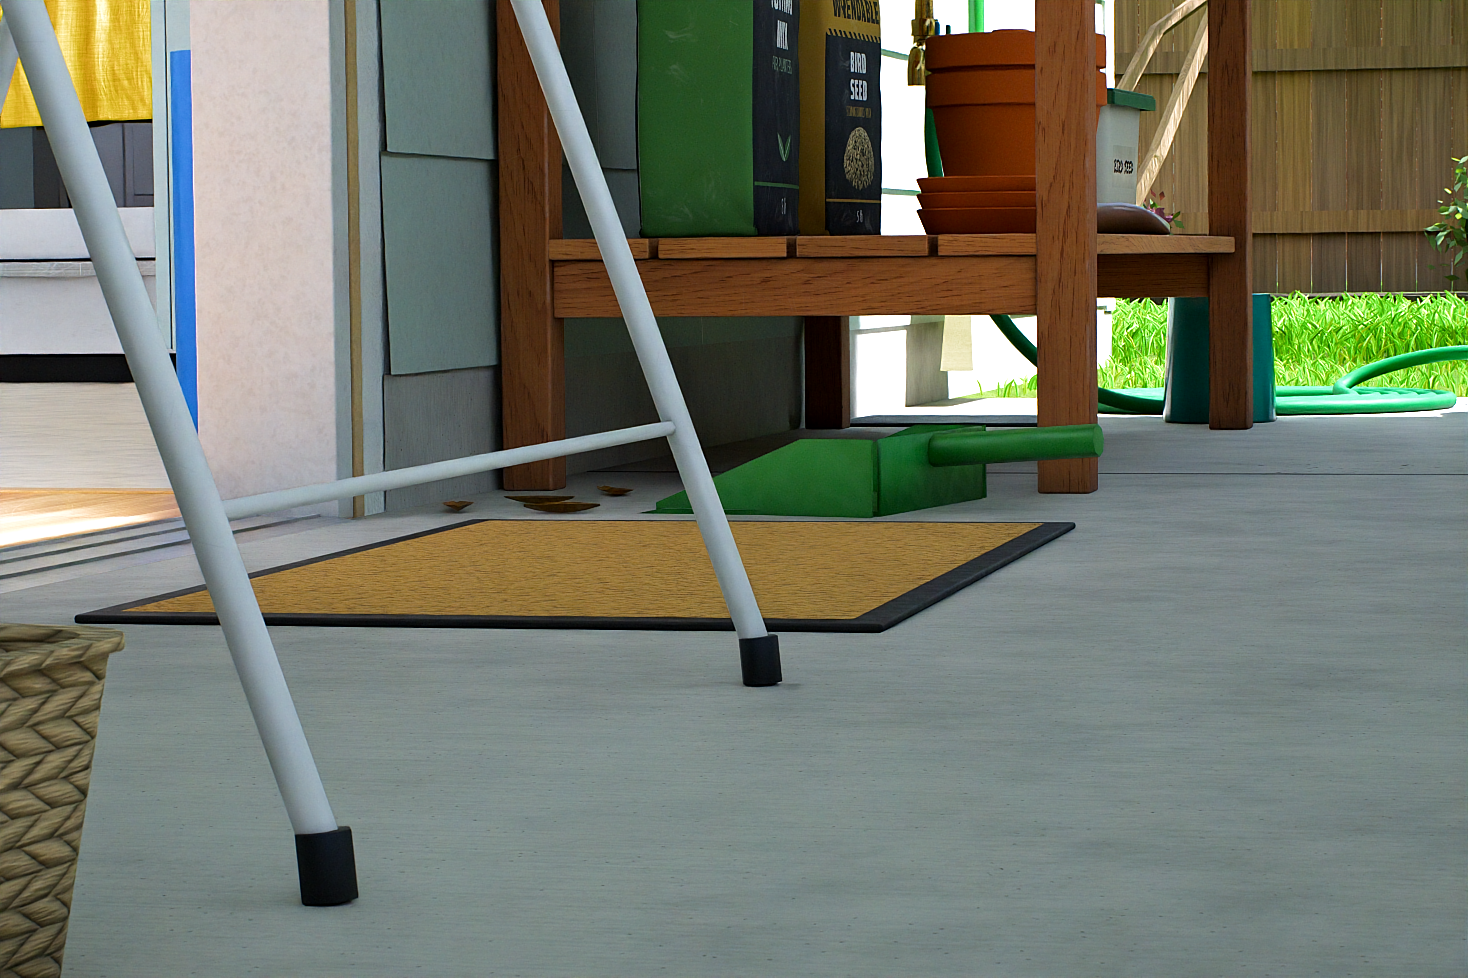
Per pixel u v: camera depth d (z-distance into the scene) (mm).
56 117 1163
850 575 2279
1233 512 2871
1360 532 2652
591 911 1145
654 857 1247
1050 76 3100
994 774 1437
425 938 1102
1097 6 6509
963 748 1514
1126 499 3037
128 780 1447
